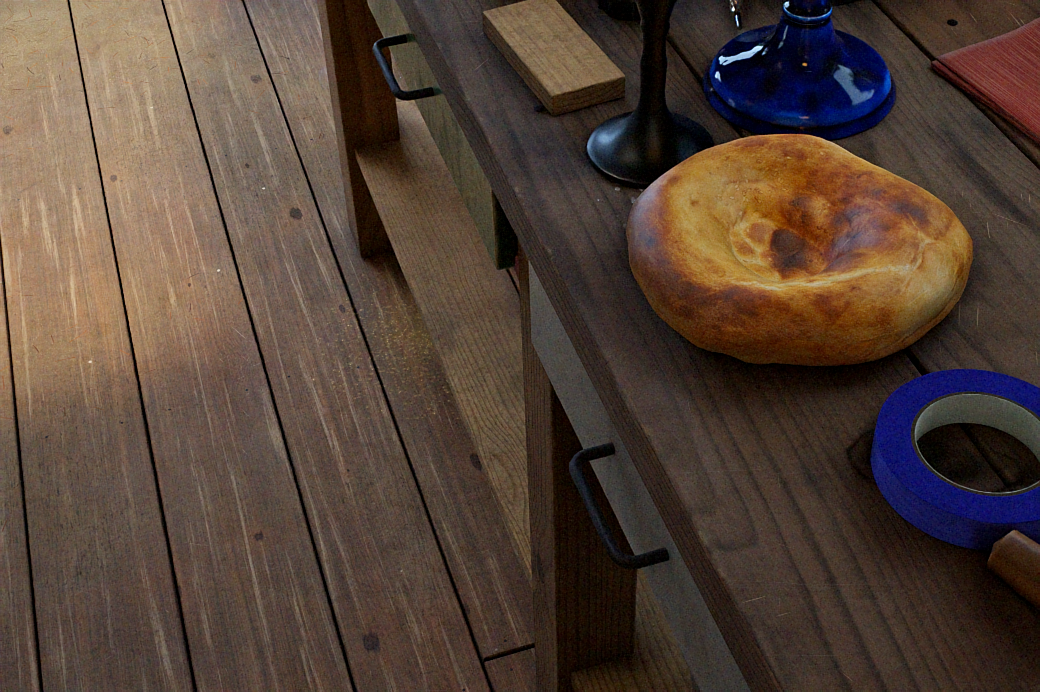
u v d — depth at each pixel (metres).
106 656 1.850
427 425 2.131
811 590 0.785
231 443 2.116
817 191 0.999
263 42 2.924
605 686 1.540
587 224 1.022
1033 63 1.142
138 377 2.252
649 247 0.937
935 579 0.788
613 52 1.185
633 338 0.935
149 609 1.902
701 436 0.870
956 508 0.791
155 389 2.203
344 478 2.060
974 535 0.793
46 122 2.738
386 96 2.225
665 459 0.858
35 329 2.311
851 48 1.123
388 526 1.993
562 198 1.045
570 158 1.080
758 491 0.837
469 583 1.918
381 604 1.897
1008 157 1.065
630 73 1.161
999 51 1.155
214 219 2.505
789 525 0.818
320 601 1.904
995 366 0.906
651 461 0.871
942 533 0.802
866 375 0.904
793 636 0.764
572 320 0.977
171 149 2.661
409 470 2.068
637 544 1.022
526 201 1.043
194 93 2.795
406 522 1.998
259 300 2.346
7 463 2.100
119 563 1.960
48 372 2.237
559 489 1.348
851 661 0.751
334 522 2.001
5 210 2.541
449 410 2.152
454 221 2.128
